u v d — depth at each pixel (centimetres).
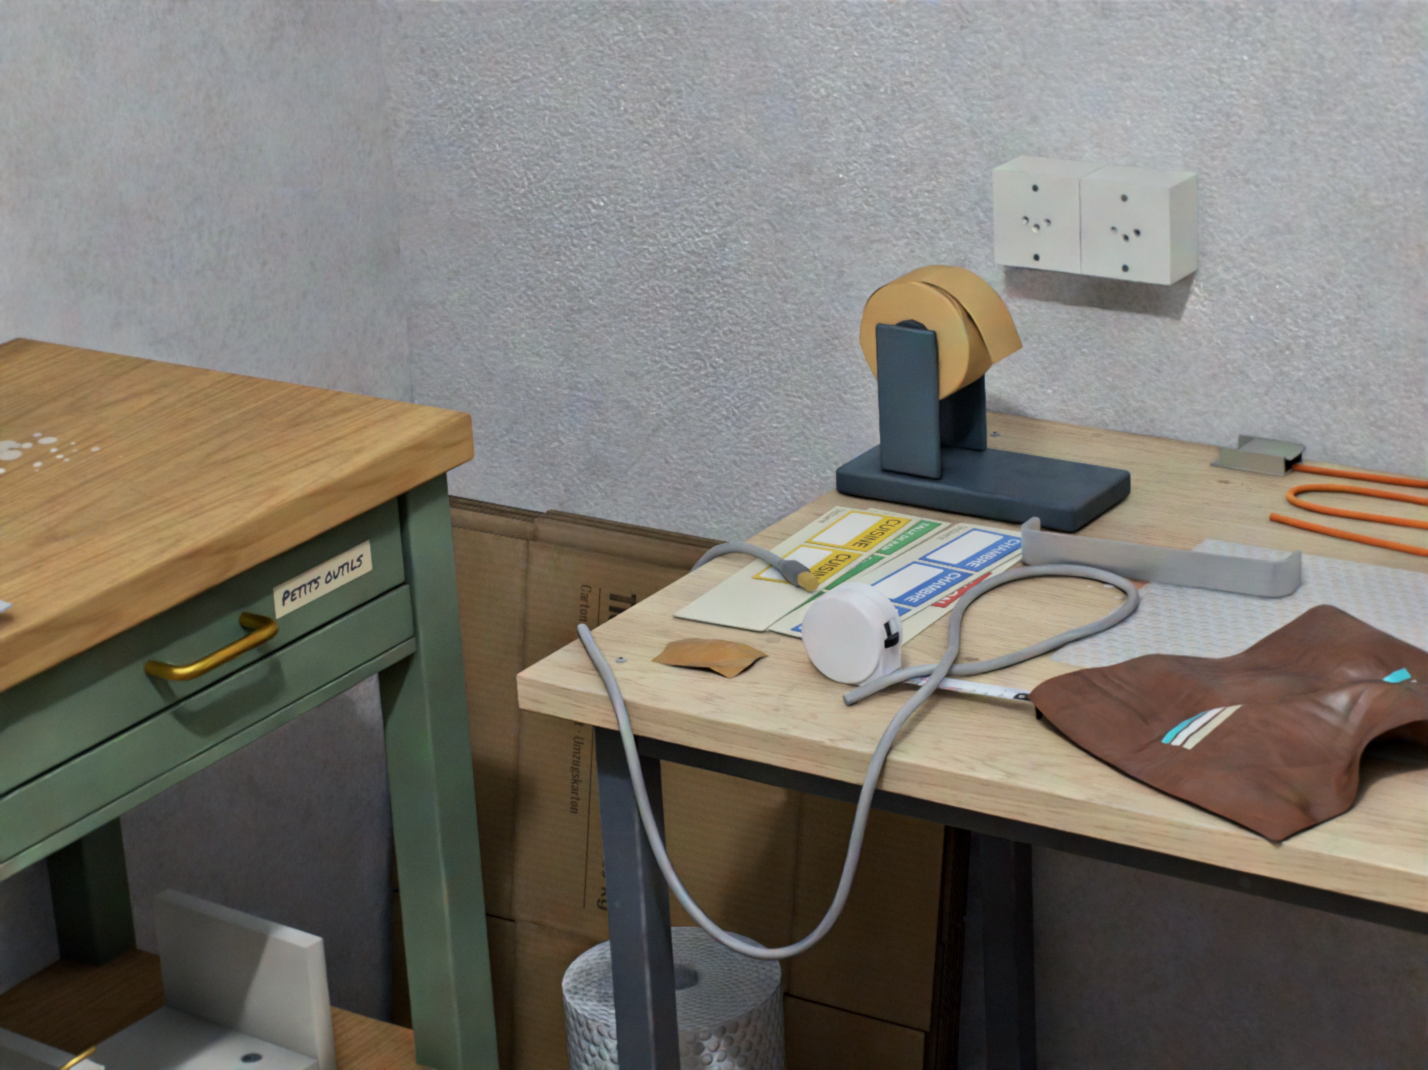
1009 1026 275.7
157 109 267.5
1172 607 224.6
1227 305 251.3
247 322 280.4
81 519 217.1
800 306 273.4
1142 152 251.1
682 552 285.4
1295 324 248.6
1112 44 249.6
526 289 289.1
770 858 282.8
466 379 296.3
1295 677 209.4
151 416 236.5
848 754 206.5
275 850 294.2
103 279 265.3
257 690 221.9
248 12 274.6
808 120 267.0
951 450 250.1
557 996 297.9
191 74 270.1
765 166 270.8
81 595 204.2
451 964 244.2
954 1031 279.9
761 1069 256.8
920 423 243.2
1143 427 258.9
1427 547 232.3
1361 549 232.6
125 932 268.9
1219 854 193.5
